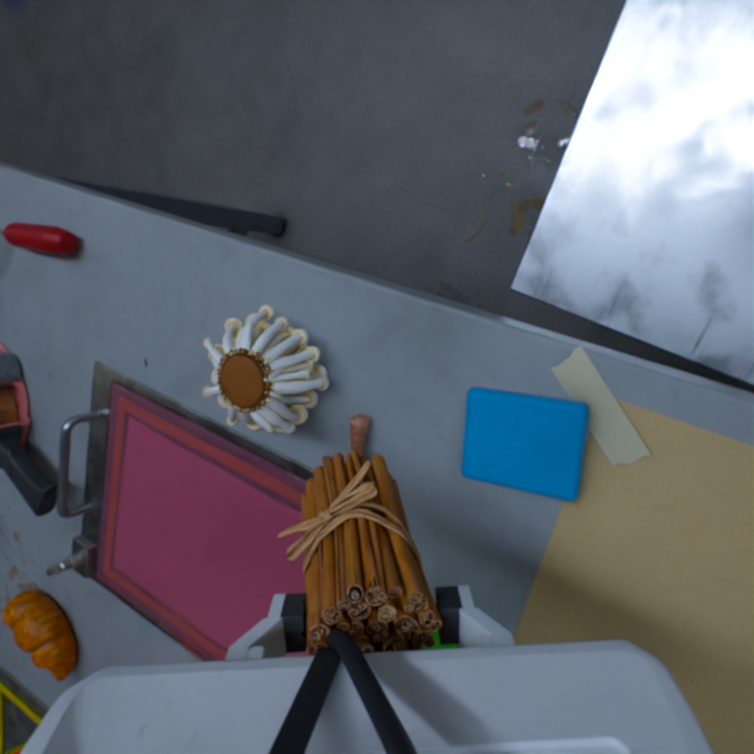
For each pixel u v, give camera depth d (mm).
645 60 468
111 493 601
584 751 149
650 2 460
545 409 353
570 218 517
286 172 1503
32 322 631
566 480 354
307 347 424
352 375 437
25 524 711
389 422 428
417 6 1263
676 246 480
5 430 633
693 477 333
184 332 518
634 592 360
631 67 474
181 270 507
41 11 1861
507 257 1258
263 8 1454
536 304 1244
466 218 1288
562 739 150
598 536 365
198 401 524
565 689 166
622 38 474
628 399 344
